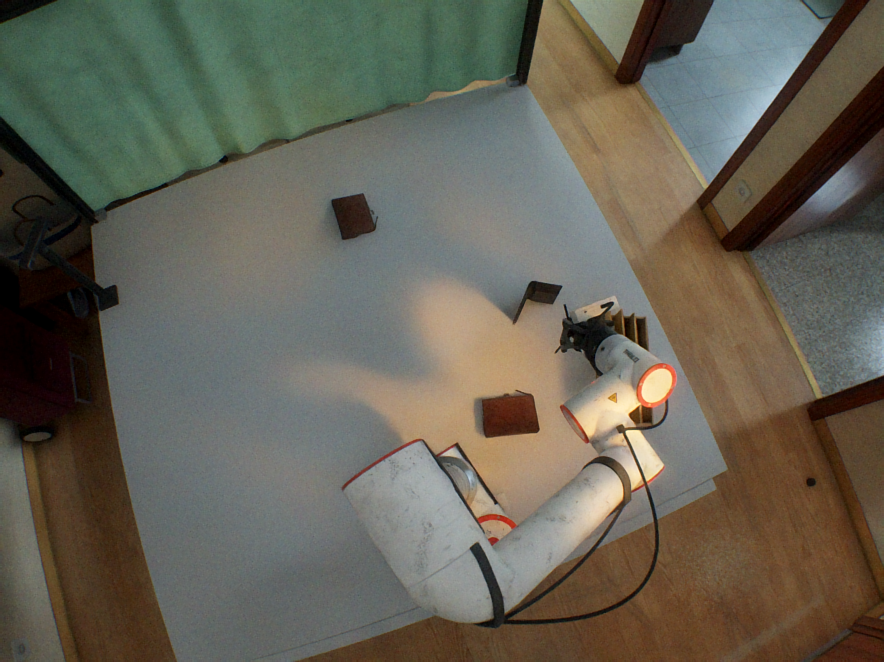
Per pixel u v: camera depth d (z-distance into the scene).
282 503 1.169
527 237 1.398
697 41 2.935
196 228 1.394
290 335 1.299
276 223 1.401
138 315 1.310
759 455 2.121
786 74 2.890
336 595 1.106
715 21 3.019
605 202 2.508
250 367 1.271
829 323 2.330
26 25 0.828
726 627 1.885
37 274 1.855
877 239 2.506
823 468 2.099
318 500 1.174
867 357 2.276
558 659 1.857
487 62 1.501
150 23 0.976
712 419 2.172
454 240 1.391
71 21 0.874
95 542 1.947
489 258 1.376
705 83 2.810
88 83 1.028
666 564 1.976
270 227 1.397
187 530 1.140
